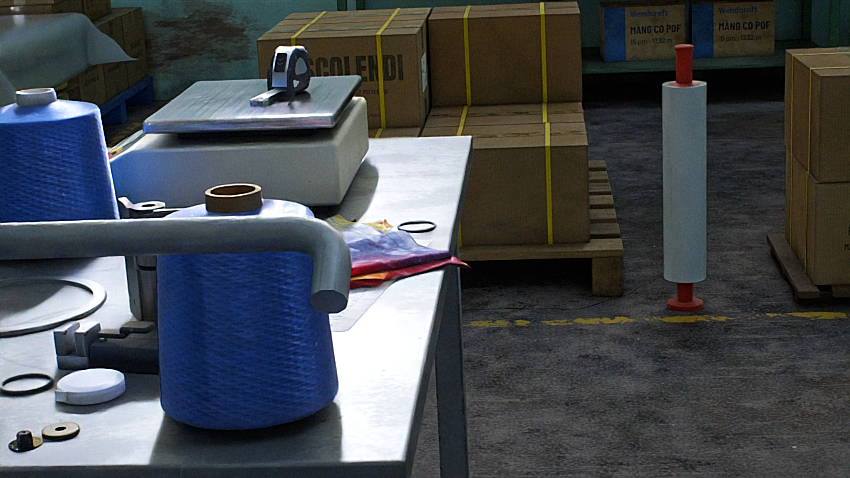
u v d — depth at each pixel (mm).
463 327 3776
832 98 3669
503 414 3201
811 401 3185
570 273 4185
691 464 2905
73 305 1403
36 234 917
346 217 1676
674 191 3728
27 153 1526
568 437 3063
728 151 5613
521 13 4533
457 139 2070
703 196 3739
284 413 1061
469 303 3965
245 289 1037
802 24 7013
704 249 3780
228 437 1072
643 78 7202
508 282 4132
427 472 2930
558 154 3944
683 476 2854
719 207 4812
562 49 4511
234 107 1738
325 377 1087
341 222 1622
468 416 3200
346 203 1740
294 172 1672
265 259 1038
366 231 1576
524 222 4000
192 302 1045
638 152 5675
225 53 7319
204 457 1040
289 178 1674
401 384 1158
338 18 4638
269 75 1792
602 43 6739
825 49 4061
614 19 6616
